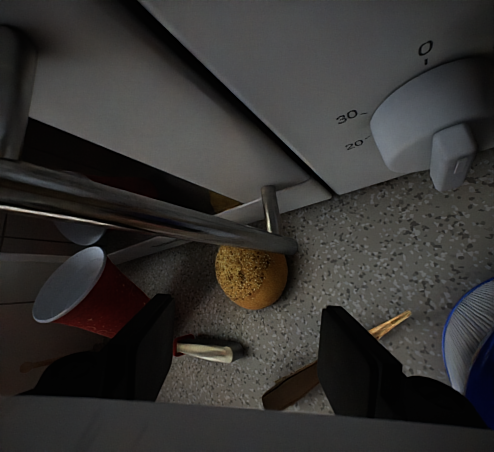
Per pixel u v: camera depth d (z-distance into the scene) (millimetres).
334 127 105
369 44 70
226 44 66
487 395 69
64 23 57
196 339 259
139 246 277
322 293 199
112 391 56
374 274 179
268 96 85
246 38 65
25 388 312
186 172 129
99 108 82
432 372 151
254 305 211
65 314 202
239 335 239
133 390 63
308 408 190
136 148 105
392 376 60
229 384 237
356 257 188
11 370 306
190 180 138
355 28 65
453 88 76
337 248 197
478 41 73
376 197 186
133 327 70
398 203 177
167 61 69
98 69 69
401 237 172
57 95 75
